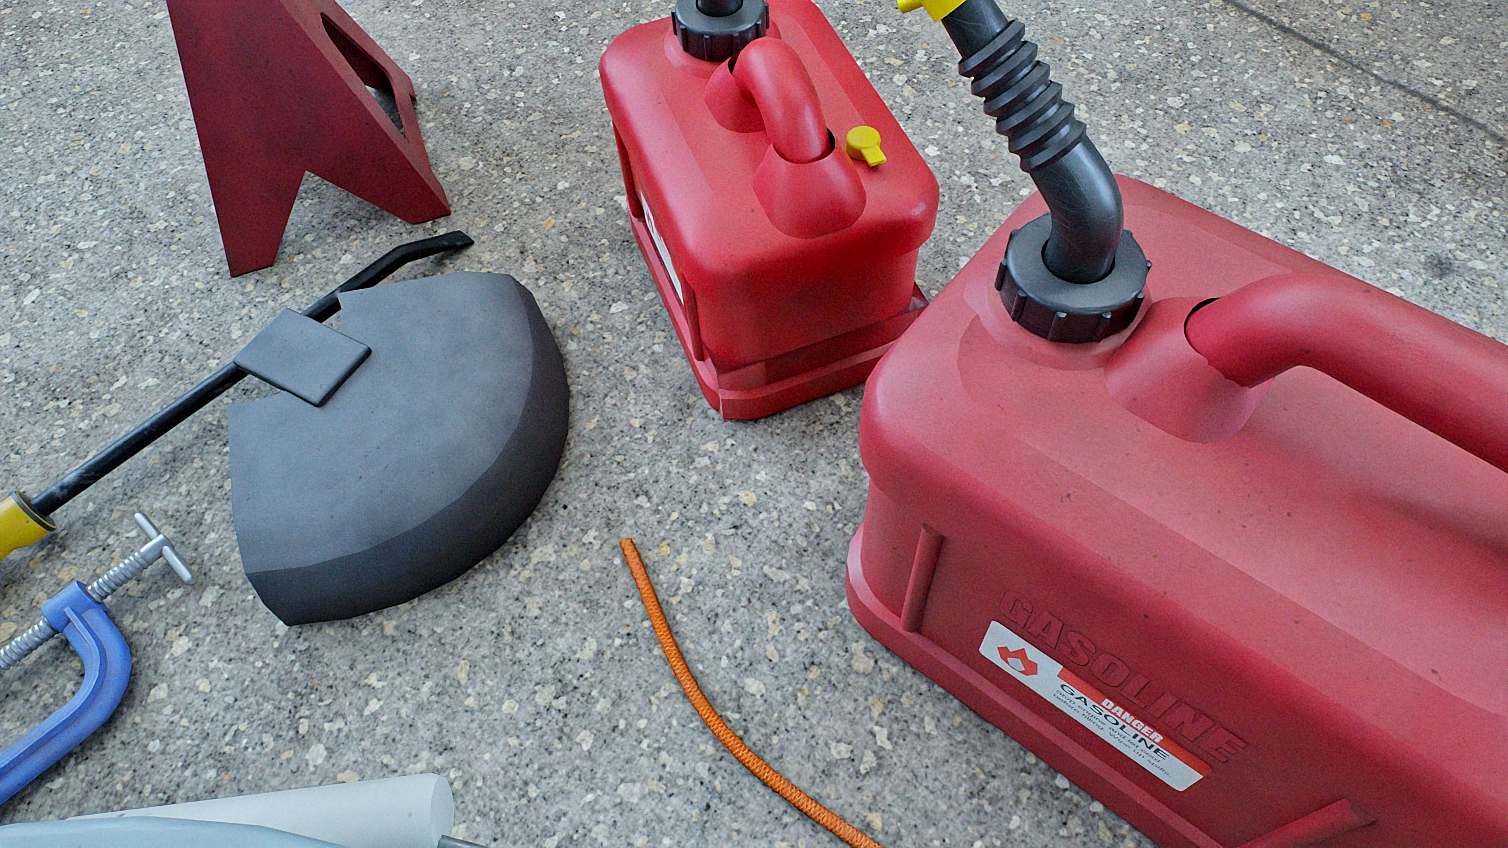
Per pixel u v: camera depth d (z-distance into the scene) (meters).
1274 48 0.804
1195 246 0.415
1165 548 0.345
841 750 0.521
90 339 0.694
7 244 0.747
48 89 0.843
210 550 0.601
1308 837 0.382
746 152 0.544
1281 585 0.334
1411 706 0.314
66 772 0.533
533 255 0.719
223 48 0.625
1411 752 0.312
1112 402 0.376
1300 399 0.373
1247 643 0.331
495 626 0.567
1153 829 0.477
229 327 0.695
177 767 0.532
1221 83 0.785
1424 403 0.309
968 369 0.387
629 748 0.526
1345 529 0.344
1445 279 0.671
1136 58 0.806
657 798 0.512
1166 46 0.812
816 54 0.586
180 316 0.702
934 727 0.525
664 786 0.515
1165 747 0.419
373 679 0.553
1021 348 0.388
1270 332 0.329
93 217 0.759
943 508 0.389
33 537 0.591
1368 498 0.350
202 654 0.565
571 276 0.707
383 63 0.775
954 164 0.751
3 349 0.693
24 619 0.582
